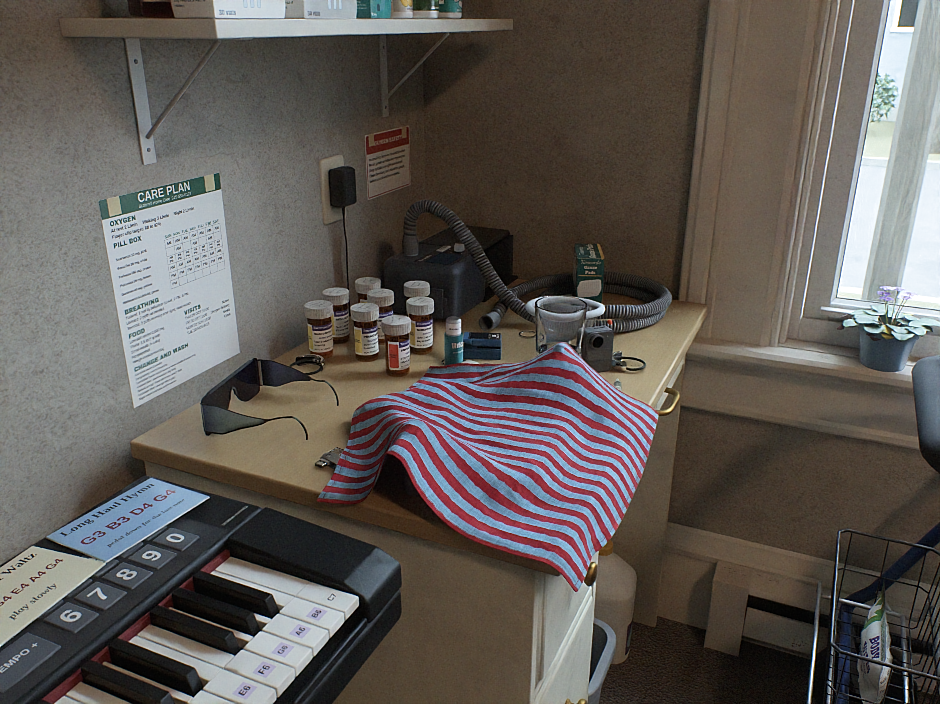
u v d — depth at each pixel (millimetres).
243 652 633
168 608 666
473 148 1671
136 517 772
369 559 735
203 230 1157
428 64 1650
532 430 1011
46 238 929
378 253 1614
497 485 900
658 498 1702
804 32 1336
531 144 1617
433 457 885
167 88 1056
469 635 917
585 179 1595
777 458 1627
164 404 1142
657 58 1463
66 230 952
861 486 1575
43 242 926
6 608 652
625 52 1482
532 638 880
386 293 1324
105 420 1050
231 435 1052
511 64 1578
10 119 867
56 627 637
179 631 653
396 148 1611
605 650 1363
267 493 962
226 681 606
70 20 892
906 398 1468
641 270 1611
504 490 900
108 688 597
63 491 1007
